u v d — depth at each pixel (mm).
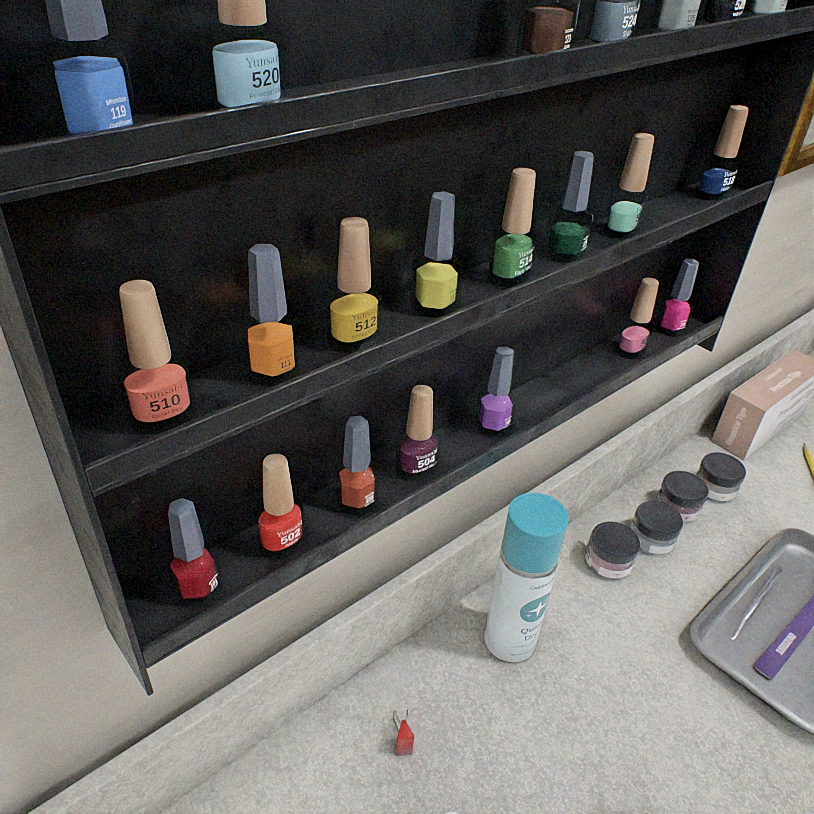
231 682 589
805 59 610
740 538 858
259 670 597
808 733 672
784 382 965
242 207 385
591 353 717
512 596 654
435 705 677
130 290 336
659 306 778
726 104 657
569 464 849
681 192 671
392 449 588
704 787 629
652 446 917
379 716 666
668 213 632
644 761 644
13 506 393
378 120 342
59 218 326
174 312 390
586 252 565
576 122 530
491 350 609
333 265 447
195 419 365
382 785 618
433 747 645
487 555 757
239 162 370
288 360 405
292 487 529
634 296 729
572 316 668
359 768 628
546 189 547
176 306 389
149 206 351
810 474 952
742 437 955
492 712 674
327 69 376
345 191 424
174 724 559
